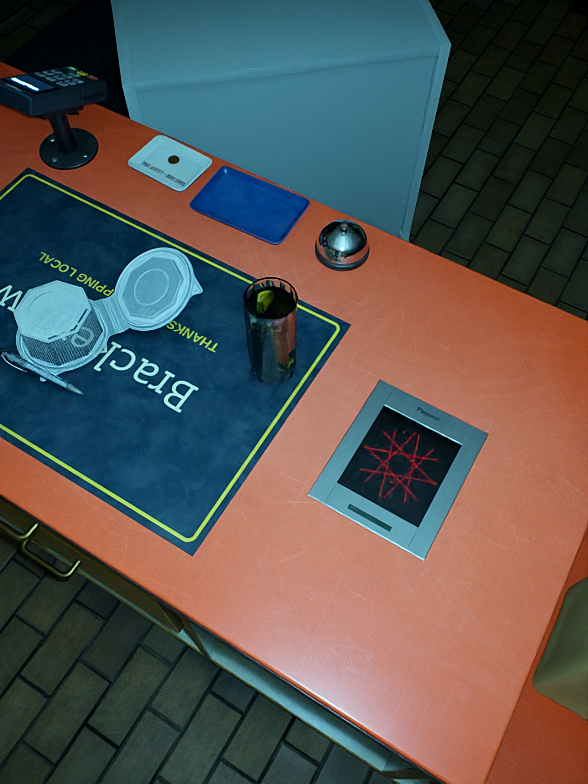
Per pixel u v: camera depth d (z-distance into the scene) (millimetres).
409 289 1028
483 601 801
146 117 1601
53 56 2739
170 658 1631
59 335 977
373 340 981
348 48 1569
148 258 1002
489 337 986
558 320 1003
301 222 1092
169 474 874
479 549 832
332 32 1598
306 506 856
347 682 756
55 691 1592
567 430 913
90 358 959
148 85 1512
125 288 1020
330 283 1032
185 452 889
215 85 1566
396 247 1068
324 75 1603
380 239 1076
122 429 905
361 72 1617
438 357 968
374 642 777
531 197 2395
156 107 1584
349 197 1965
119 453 887
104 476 871
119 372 948
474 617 792
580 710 989
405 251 1064
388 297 1020
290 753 1535
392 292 1024
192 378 945
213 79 1533
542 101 2649
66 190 1118
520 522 849
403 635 781
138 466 879
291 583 809
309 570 817
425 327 994
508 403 933
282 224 1085
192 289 1021
